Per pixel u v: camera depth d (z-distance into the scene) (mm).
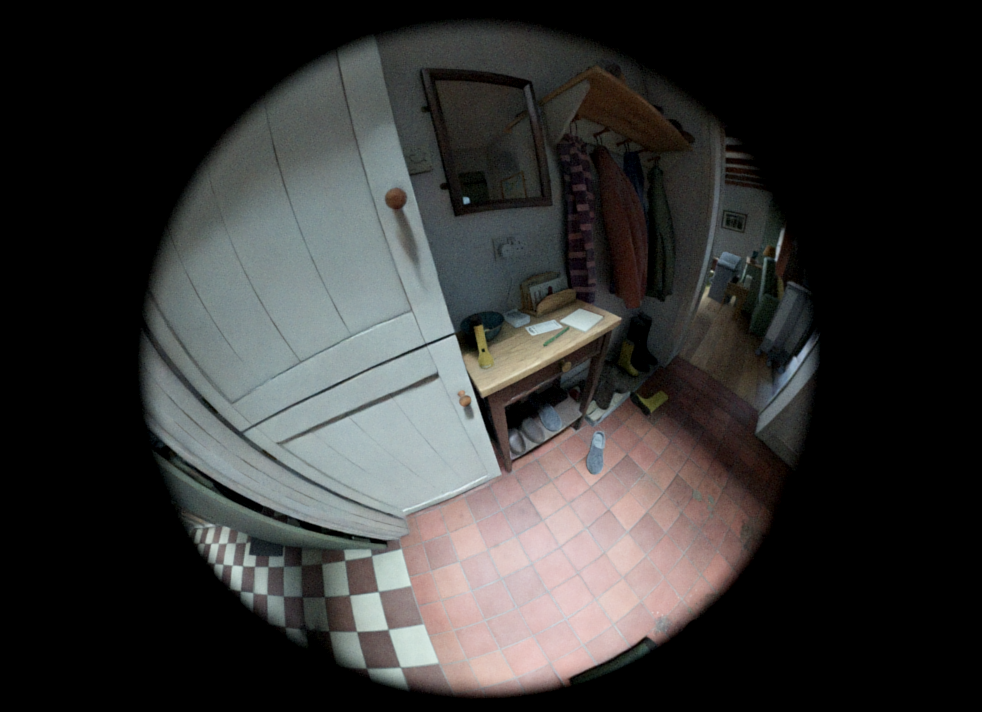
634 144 498
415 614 414
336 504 460
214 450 163
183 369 129
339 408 349
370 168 175
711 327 1424
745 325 1239
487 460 743
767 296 764
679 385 1070
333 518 424
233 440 222
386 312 309
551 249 710
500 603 449
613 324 583
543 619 356
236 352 199
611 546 535
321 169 149
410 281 292
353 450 434
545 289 697
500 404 561
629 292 655
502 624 366
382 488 584
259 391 245
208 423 171
